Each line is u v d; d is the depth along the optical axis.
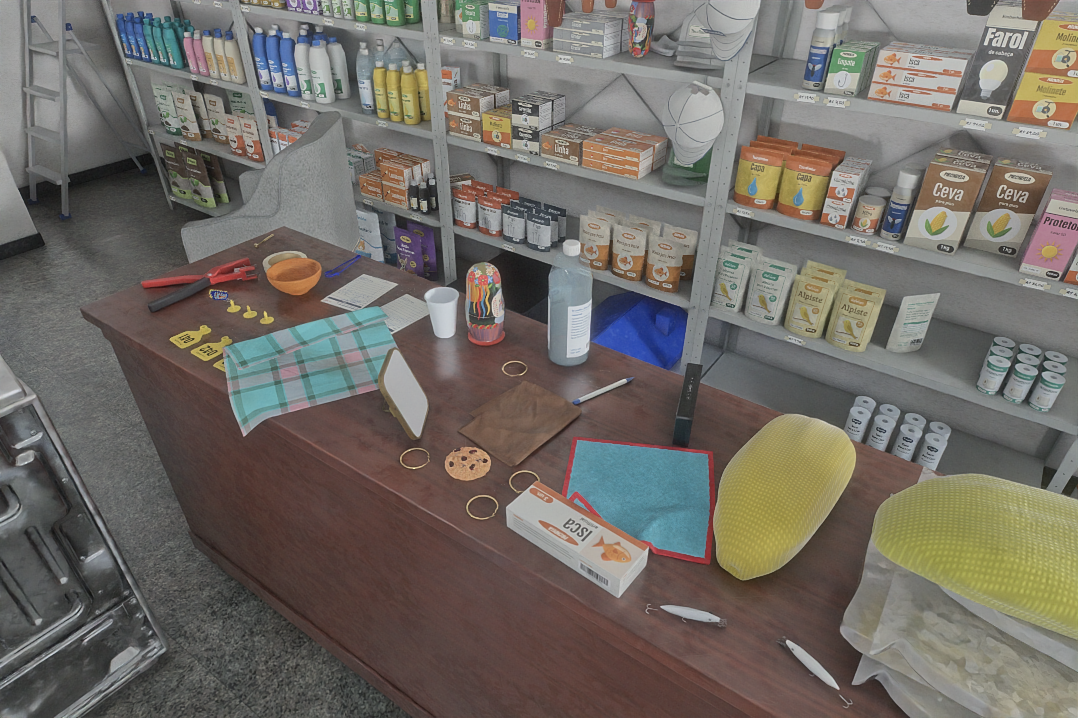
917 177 1.831
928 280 2.291
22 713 1.548
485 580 1.106
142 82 4.505
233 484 1.580
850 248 2.389
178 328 1.458
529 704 1.231
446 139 2.688
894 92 1.757
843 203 1.957
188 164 3.958
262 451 1.386
